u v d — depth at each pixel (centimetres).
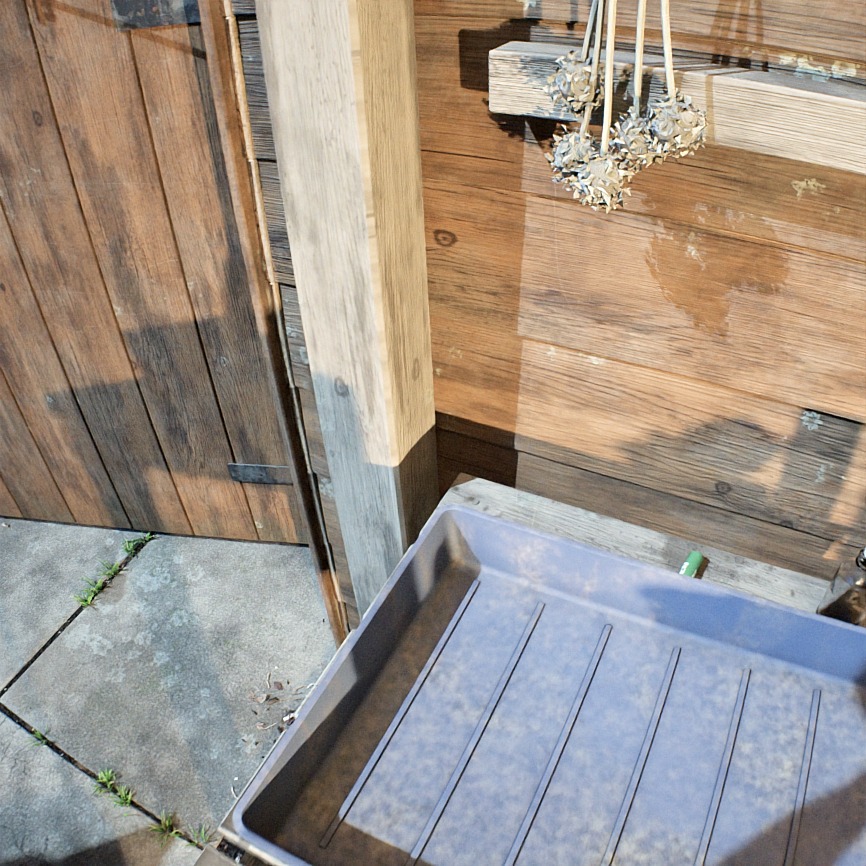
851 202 45.2
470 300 65.0
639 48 38.8
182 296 103.3
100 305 105.4
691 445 64.0
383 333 58.1
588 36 39.9
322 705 48.3
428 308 64.5
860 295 48.9
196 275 100.8
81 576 134.0
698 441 63.4
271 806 44.1
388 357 59.9
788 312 52.4
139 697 113.4
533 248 59.2
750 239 50.6
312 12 43.0
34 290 104.5
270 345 79.0
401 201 54.7
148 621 125.9
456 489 72.3
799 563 66.4
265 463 124.2
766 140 41.3
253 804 42.2
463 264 63.1
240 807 41.4
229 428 119.6
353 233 52.9
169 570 135.4
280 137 50.2
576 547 57.8
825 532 62.5
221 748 106.8
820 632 51.4
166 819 97.1
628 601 58.3
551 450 71.7
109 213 95.0
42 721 108.7
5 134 87.6
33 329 109.5
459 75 52.5
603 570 57.8
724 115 41.6
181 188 92.0
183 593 131.1
